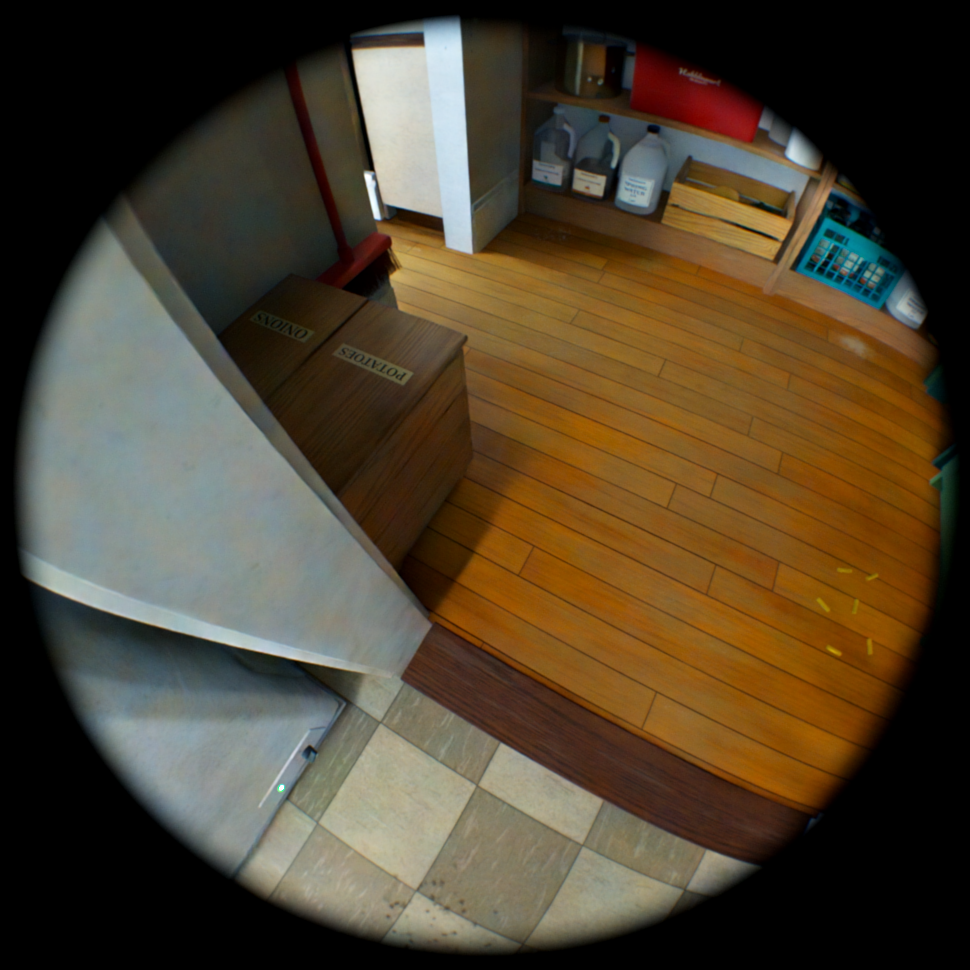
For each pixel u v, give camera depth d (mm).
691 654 852
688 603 904
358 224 978
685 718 793
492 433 1133
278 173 728
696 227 1365
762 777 728
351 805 732
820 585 908
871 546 947
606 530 991
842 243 1128
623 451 1096
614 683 831
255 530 275
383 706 821
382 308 737
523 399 1187
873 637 841
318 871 671
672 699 811
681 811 707
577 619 895
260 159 679
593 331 1313
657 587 923
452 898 652
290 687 662
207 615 264
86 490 160
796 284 1342
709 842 675
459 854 691
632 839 693
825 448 1088
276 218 777
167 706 351
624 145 1483
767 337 1298
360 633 536
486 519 1012
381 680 845
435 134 1192
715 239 1364
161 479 194
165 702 350
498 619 900
